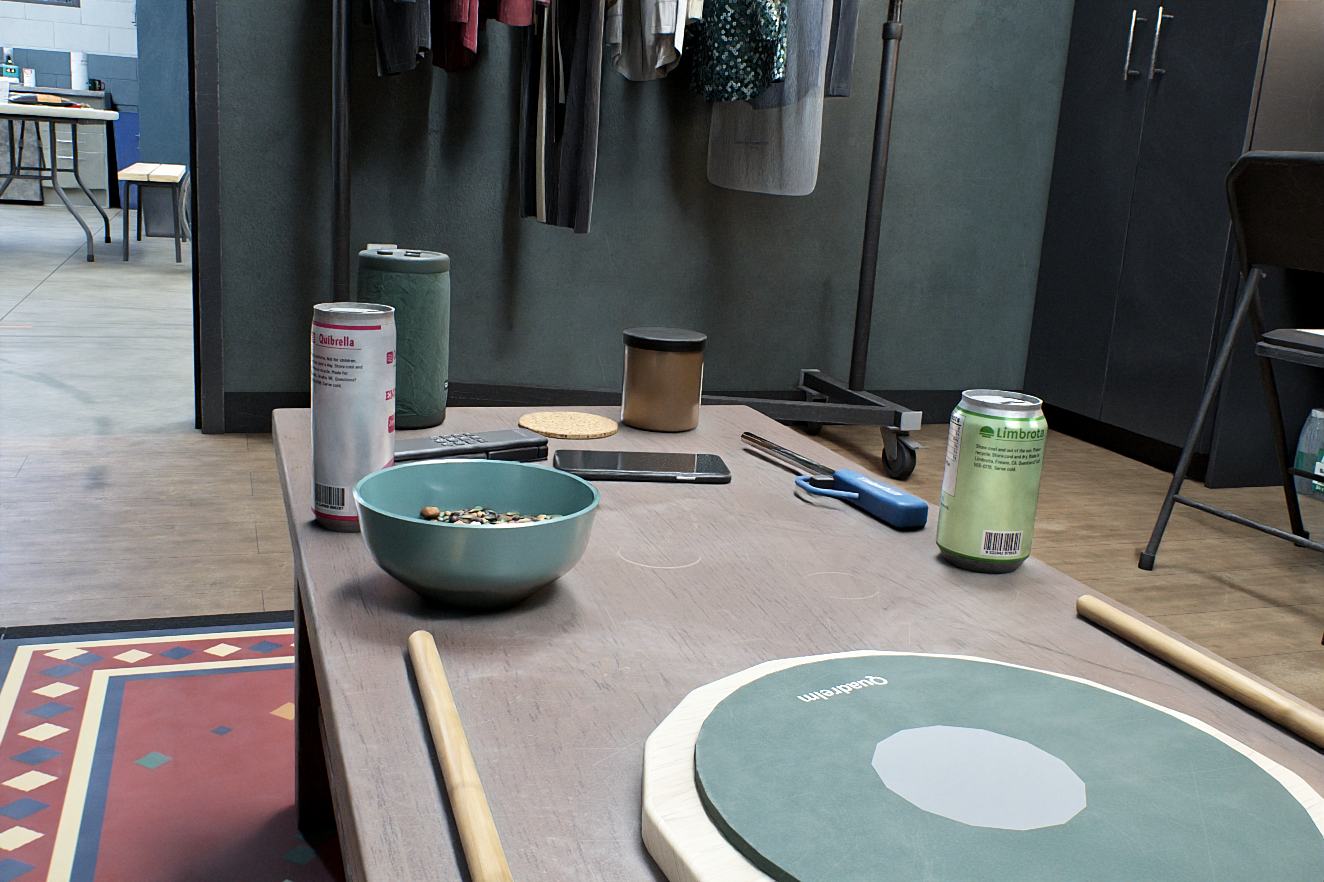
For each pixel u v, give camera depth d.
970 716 0.579
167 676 1.602
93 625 1.746
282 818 1.290
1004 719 0.578
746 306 3.273
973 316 3.511
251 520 2.276
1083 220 3.354
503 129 2.956
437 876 0.469
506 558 0.695
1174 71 3.027
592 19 2.413
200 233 2.778
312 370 0.848
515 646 0.688
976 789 0.510
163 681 1.587
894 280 3.401
